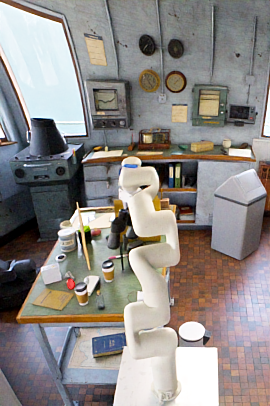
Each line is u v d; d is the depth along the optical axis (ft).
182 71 9.539
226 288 10.581
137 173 3.929
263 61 9.536
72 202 11.160
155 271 3.772
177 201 13.167
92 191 10.807
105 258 6.330
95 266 6.139
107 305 5.463
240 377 8.424
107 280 5.810
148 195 3.835
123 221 4.718
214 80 9.852
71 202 11.057
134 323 3.849
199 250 11.842
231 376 8.416
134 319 3.833
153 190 3.908
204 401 4.775
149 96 9.986
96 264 6.183
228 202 10.409
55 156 9.557
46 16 8.457
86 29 8.629
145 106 10.217
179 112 10.539
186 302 9.987
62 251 6.418
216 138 11.456
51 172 9.642
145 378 4.914
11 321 8.801
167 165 11.987
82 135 10.572
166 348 4.102
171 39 8.900
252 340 9.264
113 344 7.235
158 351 4.085
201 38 8.954
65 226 6.561
